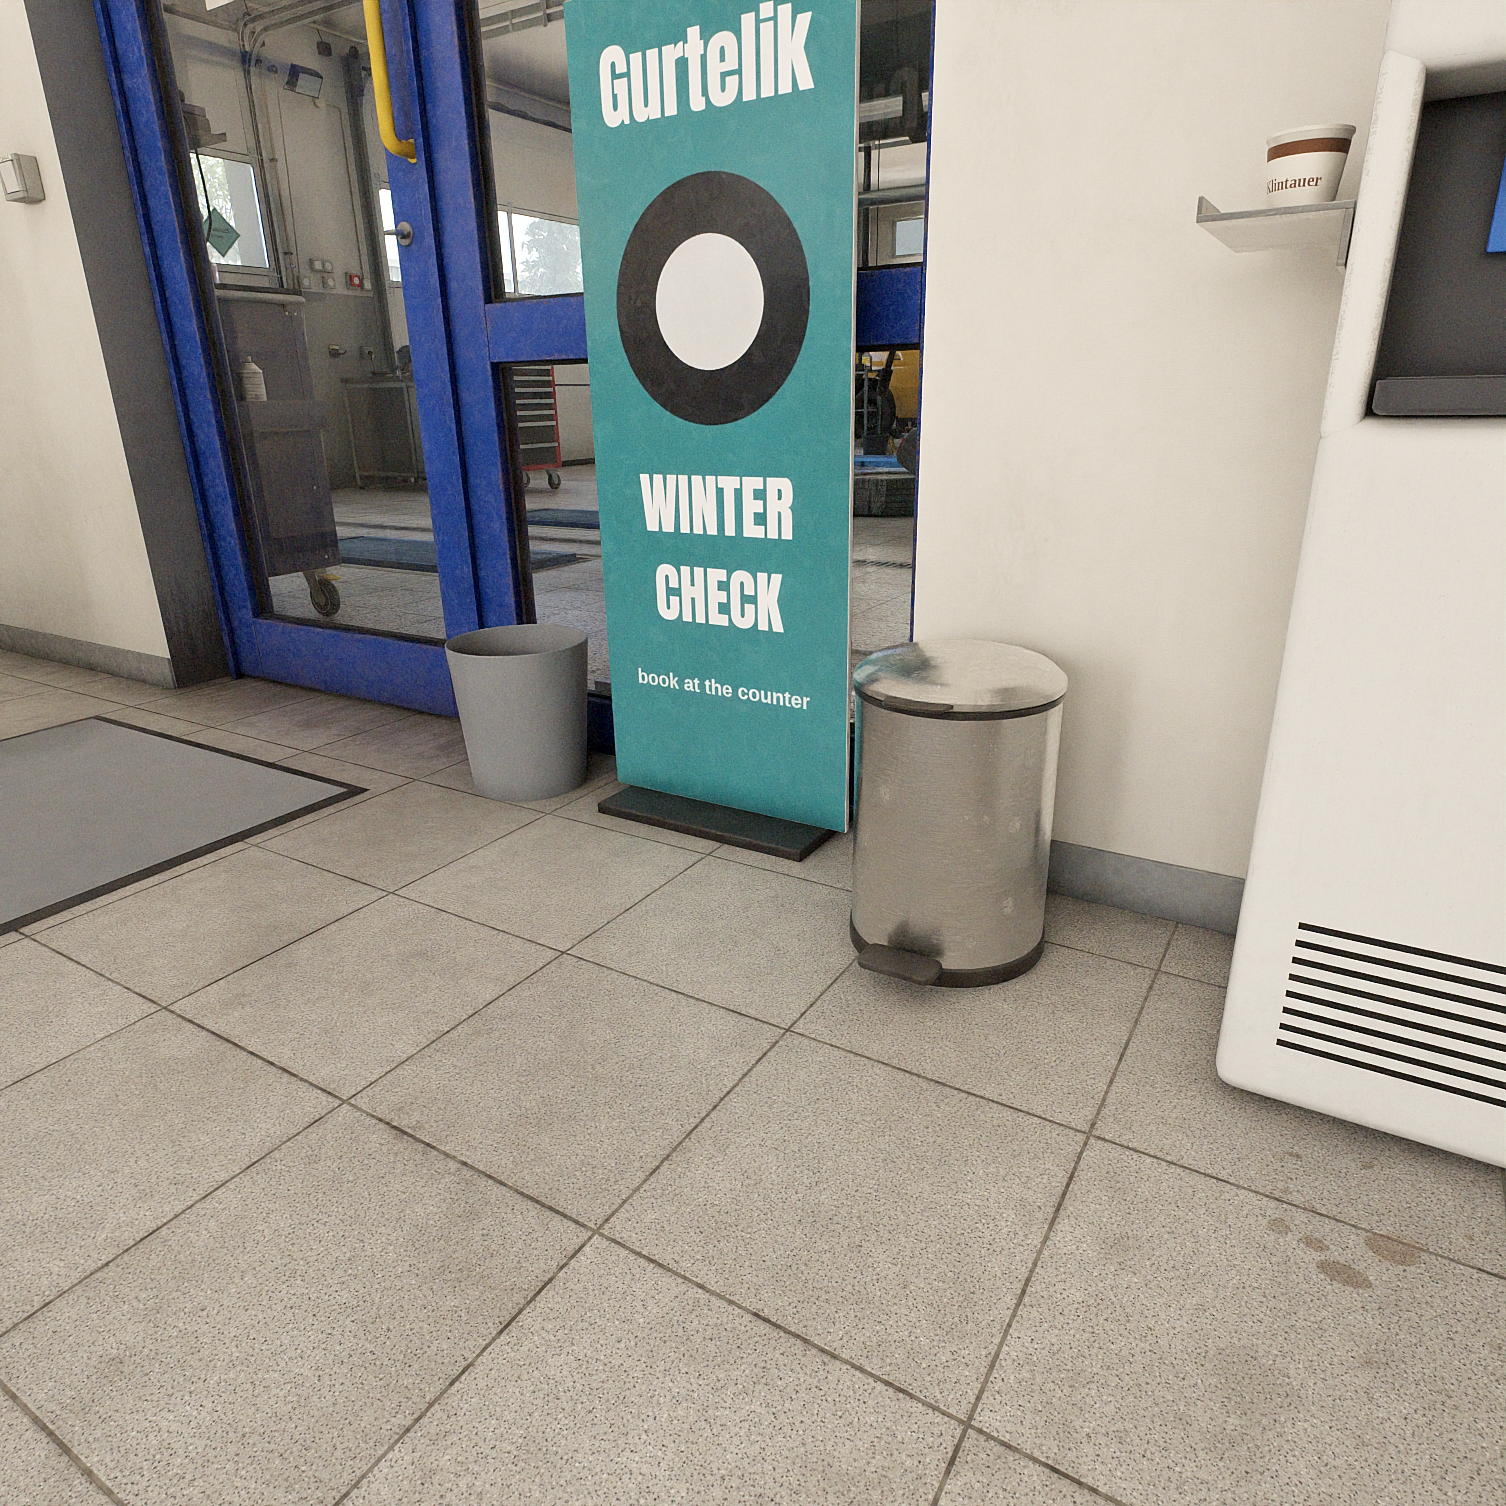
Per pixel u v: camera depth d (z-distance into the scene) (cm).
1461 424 74.4
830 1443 67.9
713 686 162.1
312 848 160.3
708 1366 73.5
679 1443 68.1
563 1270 81.8
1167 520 119.6
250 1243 85.0
